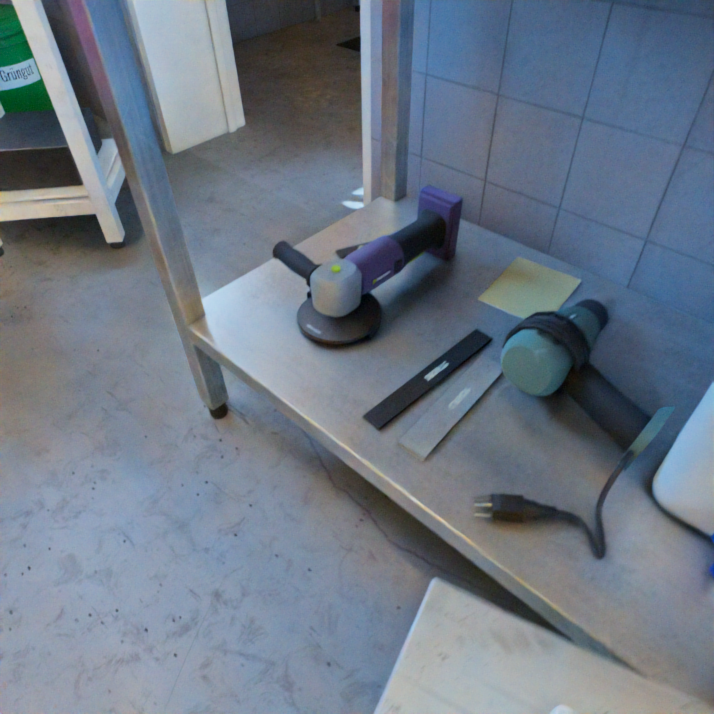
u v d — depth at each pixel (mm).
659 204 849
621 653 527
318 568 843
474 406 745
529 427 718
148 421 1052
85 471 976
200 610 803
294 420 771
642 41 753
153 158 701
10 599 821
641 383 766
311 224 1524
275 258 908
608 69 800
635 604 559
